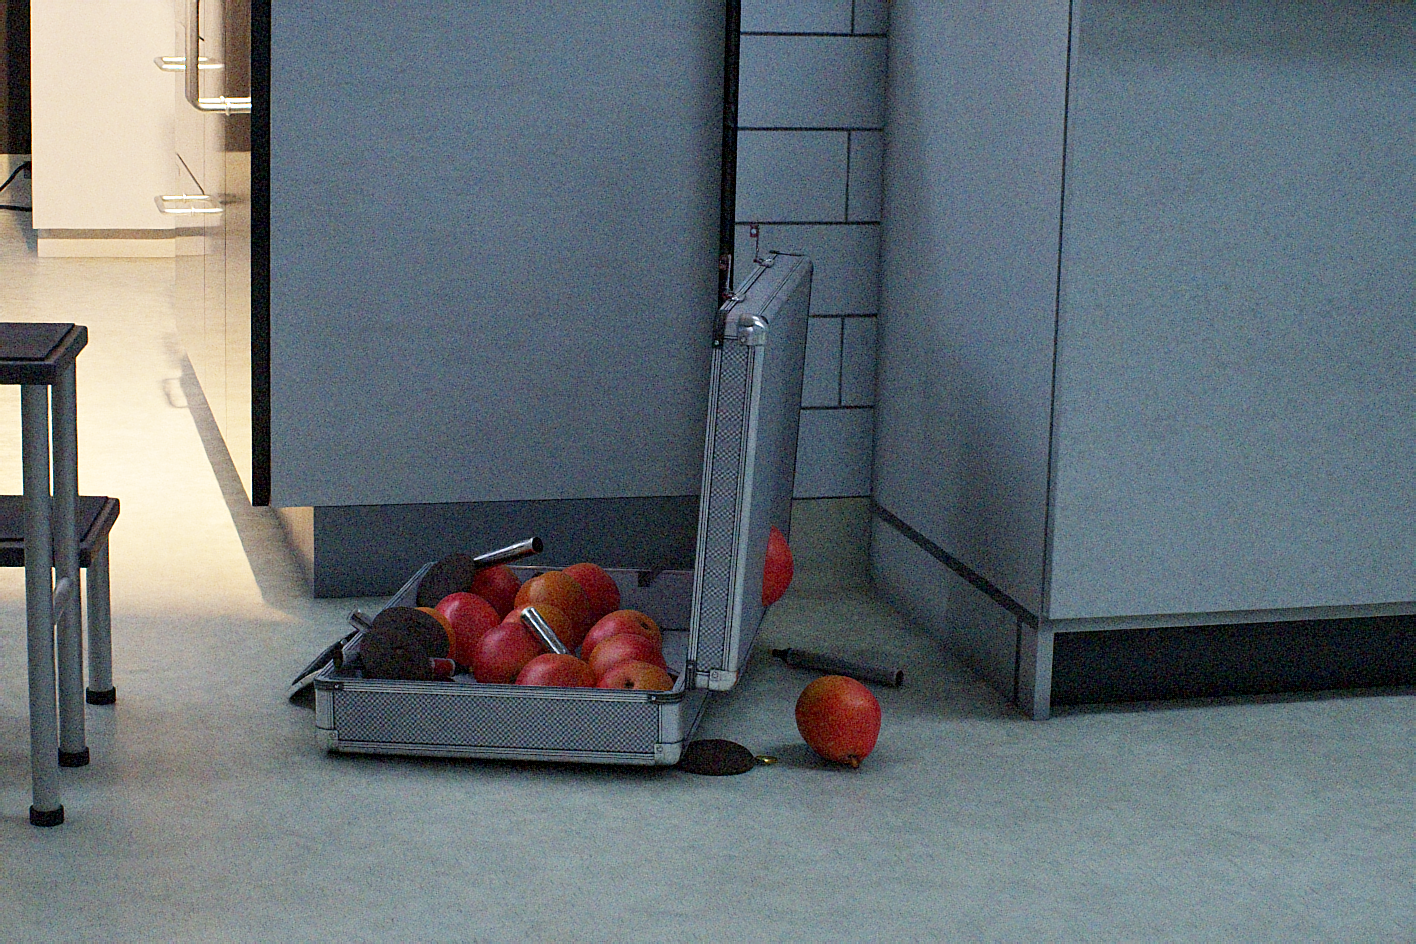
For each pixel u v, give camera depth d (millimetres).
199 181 3523
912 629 2887
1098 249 2477
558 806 2307
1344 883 2162
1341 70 2501
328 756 2419
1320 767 2455
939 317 2804
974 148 2691
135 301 4935
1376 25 2501
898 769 2427
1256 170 2500
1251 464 2559
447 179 2888
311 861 2158
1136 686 2643
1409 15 2508
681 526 3030
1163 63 2456
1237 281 2518
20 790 2299
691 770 2402
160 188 5402
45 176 5371
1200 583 2571
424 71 2858
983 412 2688
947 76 2759
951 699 2641
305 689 2616
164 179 5399
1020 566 2601
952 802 2342
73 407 2308
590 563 2774
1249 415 2548
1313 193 2519
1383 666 2708
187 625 2824
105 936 1987
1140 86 2455
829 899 2110
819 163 2949
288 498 2914
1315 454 2574
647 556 3028
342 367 2900
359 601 2938
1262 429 2554
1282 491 2573
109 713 2520
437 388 2930
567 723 2379
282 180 2845
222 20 3144
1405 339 2573
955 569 2777
